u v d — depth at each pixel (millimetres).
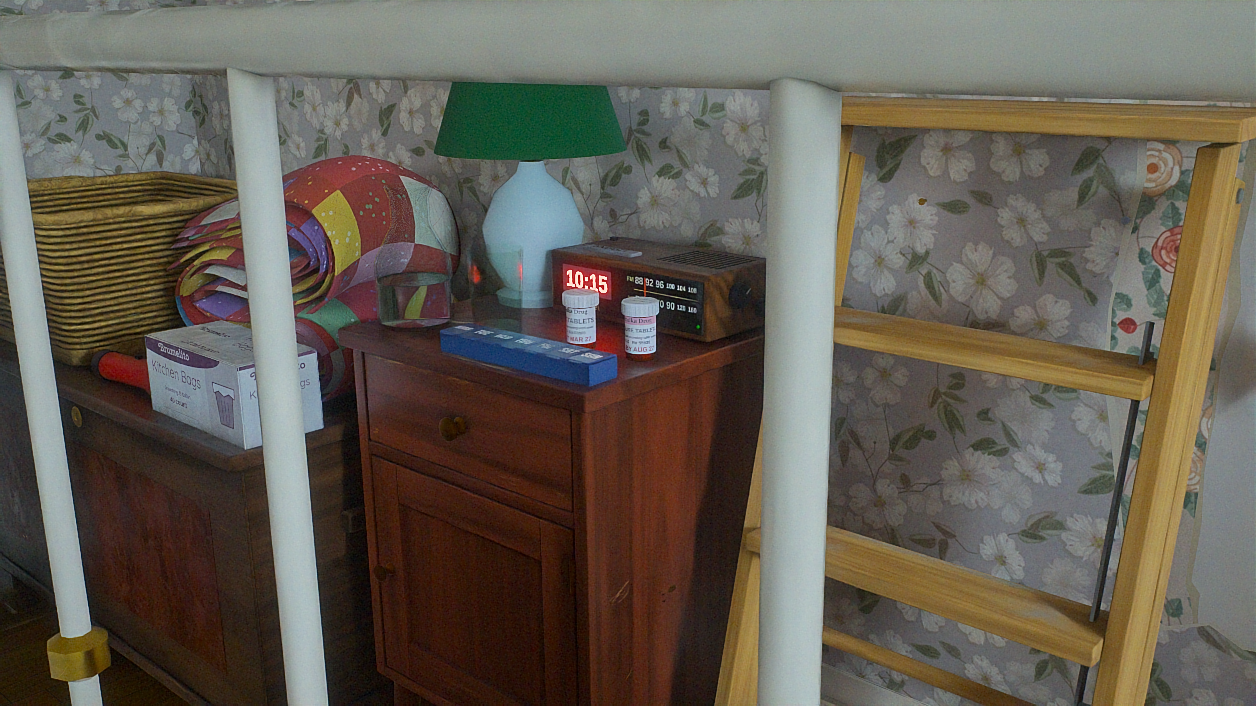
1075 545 1250
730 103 1437
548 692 1298
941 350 1101
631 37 201
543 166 1500
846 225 1285
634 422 1226
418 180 1605
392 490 1426
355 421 1513
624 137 1565
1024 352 1069
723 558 1395
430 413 1341
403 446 1391
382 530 1460
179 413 1510
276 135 304
